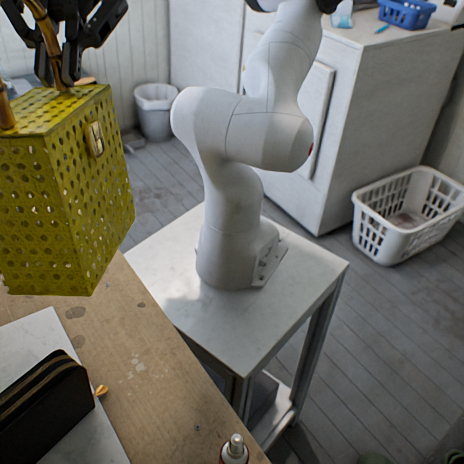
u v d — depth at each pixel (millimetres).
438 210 2265
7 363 604
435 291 1980
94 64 2565
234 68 2273
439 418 1538
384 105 1873
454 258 2147
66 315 673
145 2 2528
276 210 2358
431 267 2093
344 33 1693
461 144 2215
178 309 907
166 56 2787
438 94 2060
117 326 662
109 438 537
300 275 995
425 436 1489
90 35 442
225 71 2346
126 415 562
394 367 1681
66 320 666
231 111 741
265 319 899
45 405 473
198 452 533
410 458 1433
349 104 1741
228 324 886
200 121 758
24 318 661
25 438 469
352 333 1788
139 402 576
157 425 555
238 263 920
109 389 587
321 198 2050
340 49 1687
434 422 1527
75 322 664
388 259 2038
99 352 628
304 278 989
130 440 540
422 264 2105
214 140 761
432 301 1936
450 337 1797
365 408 1553
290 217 2322
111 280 729
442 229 2266
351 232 2254
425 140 2235
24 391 465
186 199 2392
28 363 606
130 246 2101
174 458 526
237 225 861
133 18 2541
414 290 1979
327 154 1927
